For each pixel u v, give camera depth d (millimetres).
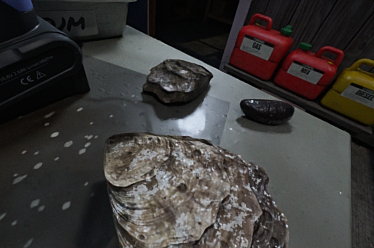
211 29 3623
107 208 70
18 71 83
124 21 199
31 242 59
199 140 73
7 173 74
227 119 126
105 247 61
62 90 109
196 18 4156
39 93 100
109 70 150
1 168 75
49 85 96
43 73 92
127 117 111
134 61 170
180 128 112
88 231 64
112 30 195
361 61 918
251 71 1211
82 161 84
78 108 110
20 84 86
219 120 124
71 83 111
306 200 88
